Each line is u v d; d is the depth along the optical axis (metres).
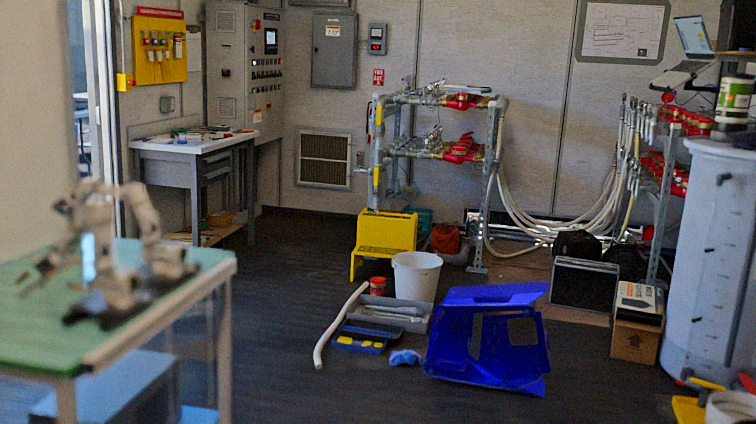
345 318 3.760
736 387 2.968
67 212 1.796
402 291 3.947
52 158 2.172
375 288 4.035
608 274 3.937
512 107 5.324
